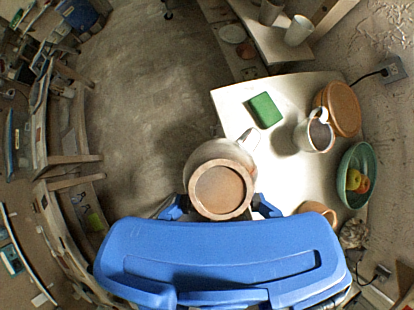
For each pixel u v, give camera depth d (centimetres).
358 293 17.8
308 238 8.2
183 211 14.1
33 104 32.9
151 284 5.2
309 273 5.7
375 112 30.5
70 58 104.2
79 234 81.1
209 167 9.9
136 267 6.3
